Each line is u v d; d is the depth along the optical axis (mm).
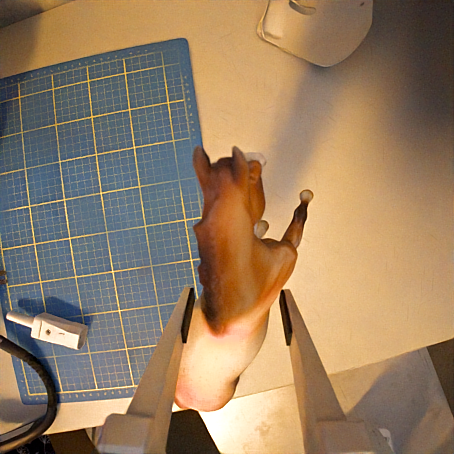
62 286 336
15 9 326
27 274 336
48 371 336
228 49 336
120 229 335
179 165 334
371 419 510
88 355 336
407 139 334
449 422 509
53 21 337
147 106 334
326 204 336
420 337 335
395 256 335
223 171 87
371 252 335
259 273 123
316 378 103
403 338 336
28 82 335
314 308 336
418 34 334
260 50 335
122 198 334
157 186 334
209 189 89
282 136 336
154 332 335
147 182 334
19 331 336
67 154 335
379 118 335
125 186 334
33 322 312
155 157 334
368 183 335
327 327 336
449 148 334
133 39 336
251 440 512
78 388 336
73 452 843
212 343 145
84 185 335
